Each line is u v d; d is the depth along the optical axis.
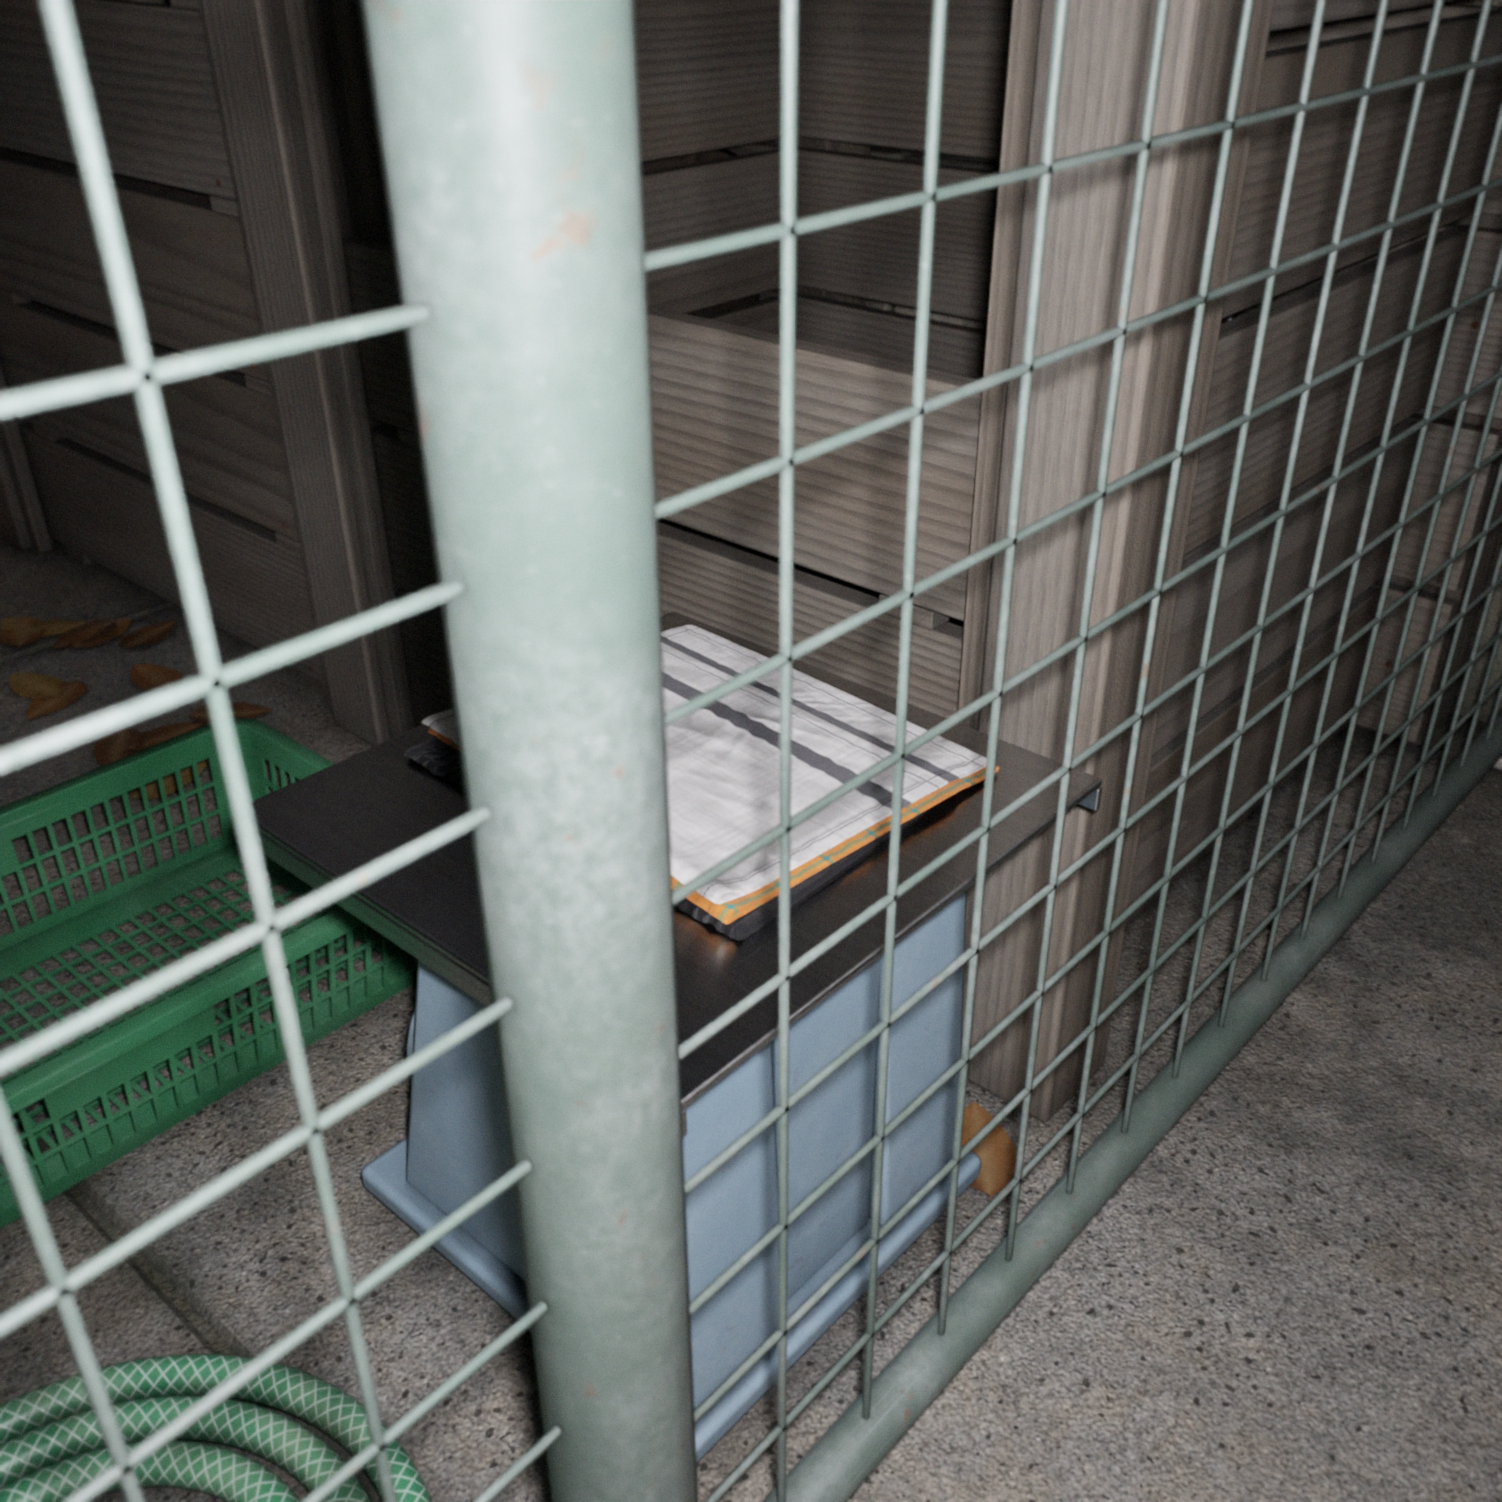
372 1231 0.839
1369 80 0.545
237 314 1.238
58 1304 0.283
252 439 1.305
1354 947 1.061
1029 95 0.663
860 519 0.853
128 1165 0.884
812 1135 0.717
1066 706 0.769
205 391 1.328
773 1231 0.500
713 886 0.609
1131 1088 0.748
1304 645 1.159
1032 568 0.749
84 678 1.437
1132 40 0.612
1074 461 0.708
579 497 0.284
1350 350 1.004
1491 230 1.102
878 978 0.713
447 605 0.305
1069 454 0.708
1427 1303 0.795
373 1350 0.771
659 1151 0.383
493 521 0.285
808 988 0.576
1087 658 0.748
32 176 1.390
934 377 0.784
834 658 0.913
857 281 1.503
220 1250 0.828
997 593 0.770
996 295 0.714
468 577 0.294
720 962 0.591
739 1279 0.694
